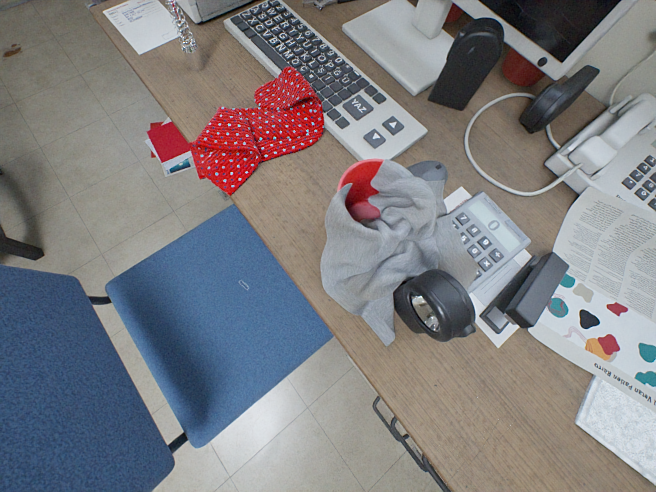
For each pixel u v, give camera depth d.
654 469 0.341
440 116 0.511
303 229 0.423
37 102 1.369
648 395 0.368
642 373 0.376
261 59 0.515
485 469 0.335
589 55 0.528
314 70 0.503
